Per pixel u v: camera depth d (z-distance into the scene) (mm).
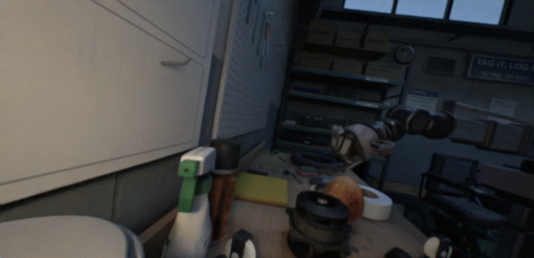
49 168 137
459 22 2064
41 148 131
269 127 1577
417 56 2368
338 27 2516
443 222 1602
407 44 2292
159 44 217
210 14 312
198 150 213
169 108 255
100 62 158
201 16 288
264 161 938
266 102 1078
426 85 2379
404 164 2467
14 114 115
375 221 496
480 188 2393
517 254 718
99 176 189
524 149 460
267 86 1007
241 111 605
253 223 398
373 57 2305
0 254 69
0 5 102
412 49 2294
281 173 784
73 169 153
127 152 202
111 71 168
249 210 448
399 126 380
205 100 379
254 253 261
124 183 221
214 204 309
